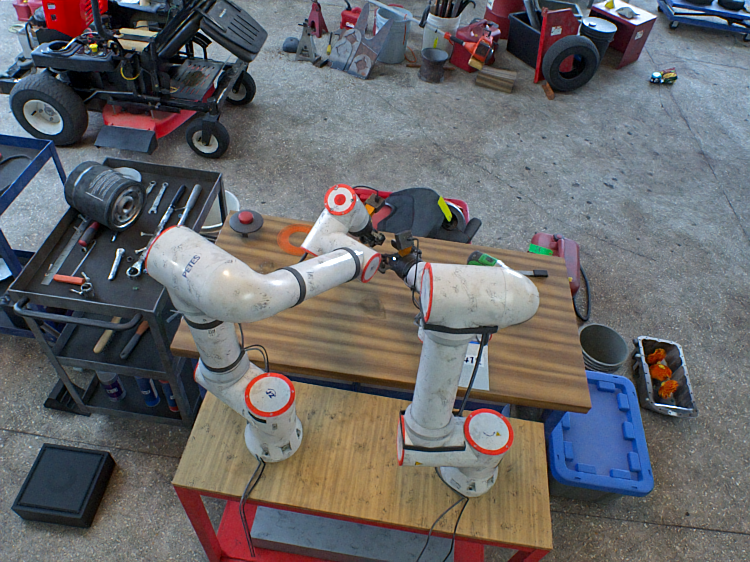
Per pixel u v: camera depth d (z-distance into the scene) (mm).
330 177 3467
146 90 3274
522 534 1307
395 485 1360
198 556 1928
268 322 1607
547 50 4388
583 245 3265
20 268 2003
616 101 4549
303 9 5180
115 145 3199
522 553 1393
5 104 3680
